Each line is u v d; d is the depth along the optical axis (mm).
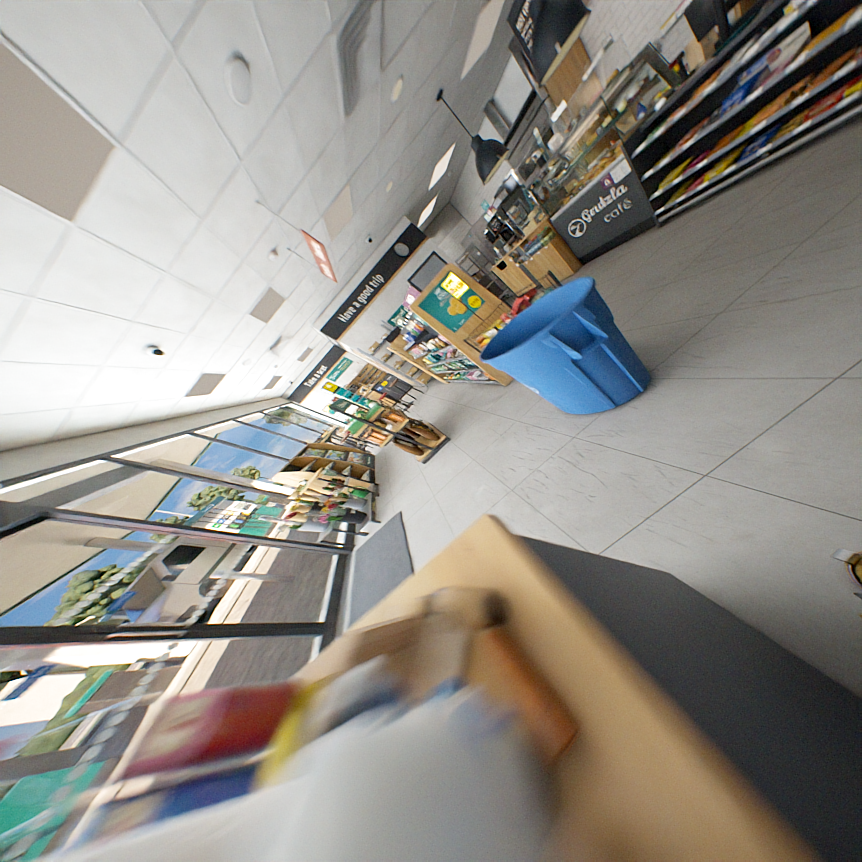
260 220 2016
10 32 766
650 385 1218
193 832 151
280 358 4688
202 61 1126
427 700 201
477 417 2465
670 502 836
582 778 132
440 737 68
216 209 1669
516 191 3284
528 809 61
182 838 147
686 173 1927
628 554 823
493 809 55
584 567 352
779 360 887
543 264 3449
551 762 143
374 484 3281
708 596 641
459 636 226
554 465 1318
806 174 1425
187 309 2097
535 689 159
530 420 1762
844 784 172
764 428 789
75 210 1152
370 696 97
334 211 2683
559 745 133
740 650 336
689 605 433
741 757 149
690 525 760
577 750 139
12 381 1467
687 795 109
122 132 1094
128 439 2439
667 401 1095
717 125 1631
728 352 1044
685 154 2016
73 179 1078
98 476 1951
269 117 1511
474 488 1697
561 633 180
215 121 1318
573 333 920
